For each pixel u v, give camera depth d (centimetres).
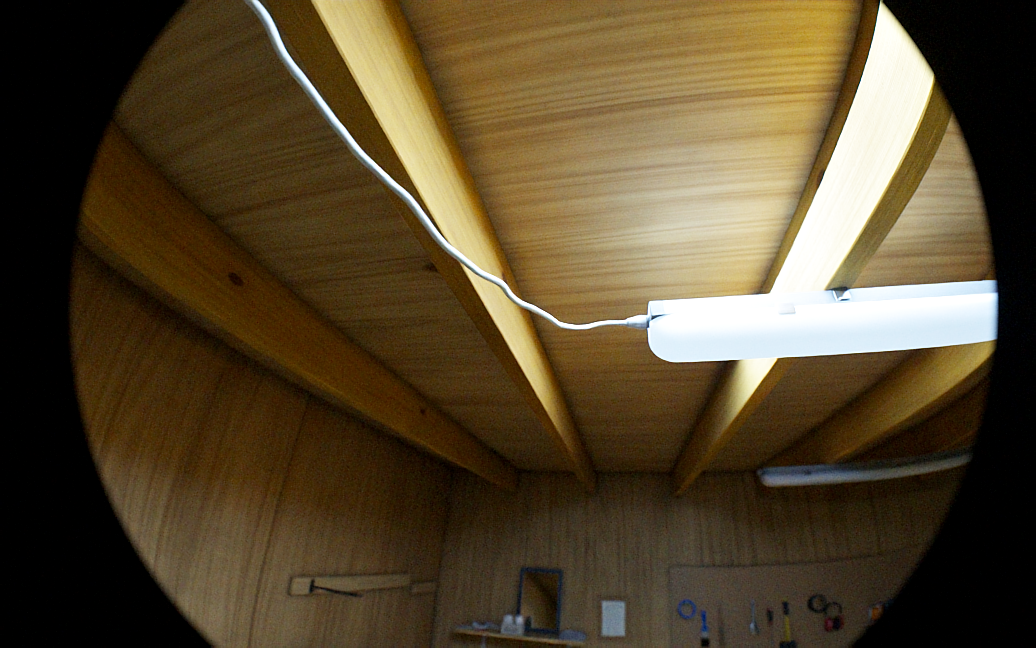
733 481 275.1
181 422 116.8
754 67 48.3
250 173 68.3
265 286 93.5
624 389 148.7
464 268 61.6
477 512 301.5
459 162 61.9
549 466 291.7
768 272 84.4
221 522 125.9
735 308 60.2
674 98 53.3
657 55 48.4
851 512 245.4
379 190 71.1
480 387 155.9
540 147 61.8
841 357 117.3
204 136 61.1
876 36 37.9
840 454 158.7
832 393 143.4
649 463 264.4
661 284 90.7
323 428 183.7
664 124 56.9
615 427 193.1
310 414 176.2
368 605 199.7
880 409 129.7
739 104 53.0
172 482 110.5
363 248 85.7
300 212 76.8
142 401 104.5
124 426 97.5
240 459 137.7
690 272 86.3
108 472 89.1
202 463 122.4
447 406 179.7
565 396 159.0
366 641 192.9
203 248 77.3
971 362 84.5
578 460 193.3
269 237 83.8
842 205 52.7
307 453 172.0
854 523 241.4
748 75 49.3
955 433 147.7
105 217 56.6
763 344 59.5
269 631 135.5
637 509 279.8
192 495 116.8
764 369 90.0
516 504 298.9
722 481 276.8
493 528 293.1
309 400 176.4
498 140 61.1
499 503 301.8
